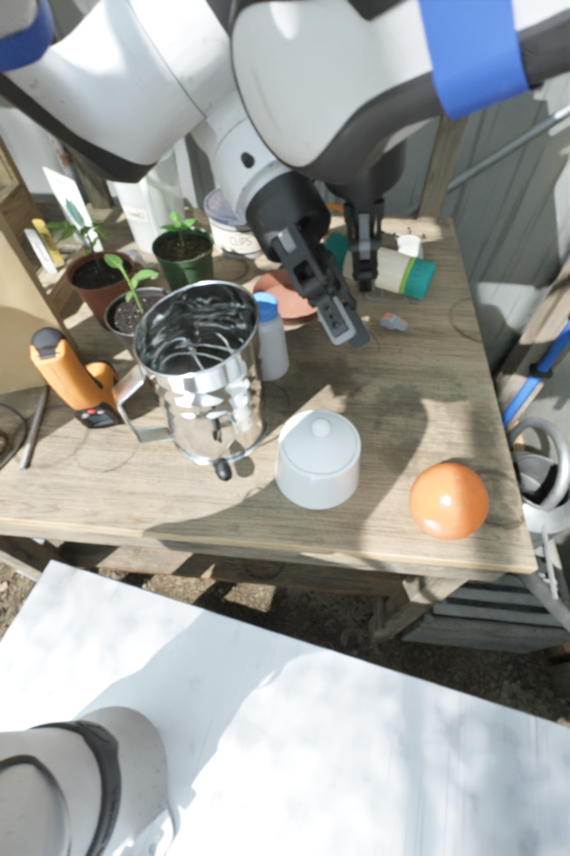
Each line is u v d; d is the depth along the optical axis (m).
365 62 0.146
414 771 0.435
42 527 0.458
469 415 0.520
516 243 1.154
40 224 0.600
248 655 0.499
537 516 0.769
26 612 0.530
